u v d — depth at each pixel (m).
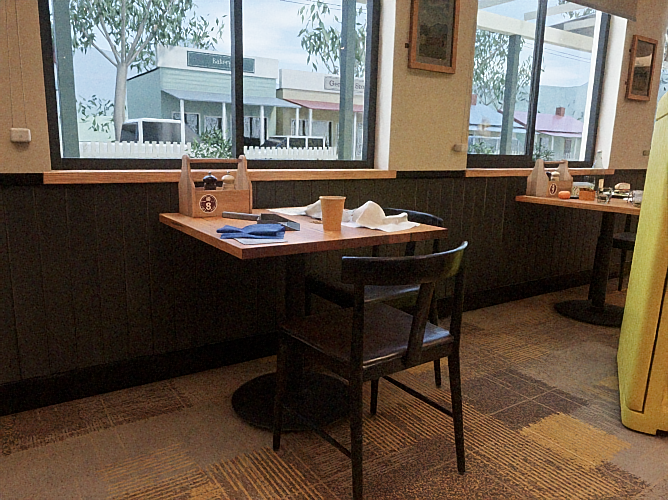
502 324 3.092
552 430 1.929
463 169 3.083
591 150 4.036
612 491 1.590
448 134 2.969
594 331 3.011
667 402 1.891
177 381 2.249
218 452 1.739
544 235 3.667
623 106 3.942
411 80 2.748
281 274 2.512
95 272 2.034
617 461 1.745
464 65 2.944
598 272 3.263
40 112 1.837
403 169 2.827
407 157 2.827
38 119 1.837
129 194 2.054
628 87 3.899
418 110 2.812
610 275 4.259
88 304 2.041
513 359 2.577
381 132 2.793
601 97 3.981
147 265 2.143
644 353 1.869
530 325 3.087
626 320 2.385
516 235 3.487
